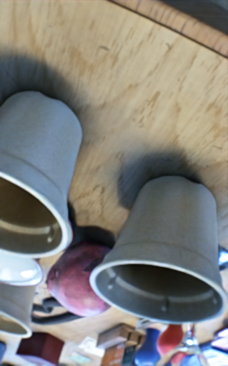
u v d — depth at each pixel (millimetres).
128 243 247
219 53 205
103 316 549
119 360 527
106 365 563
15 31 224
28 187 194
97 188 321
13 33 226
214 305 261
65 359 834
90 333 630
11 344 861
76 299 336
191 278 293
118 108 252
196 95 228
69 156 244
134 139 269
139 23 202
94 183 317
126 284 292
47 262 455
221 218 311
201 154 264
